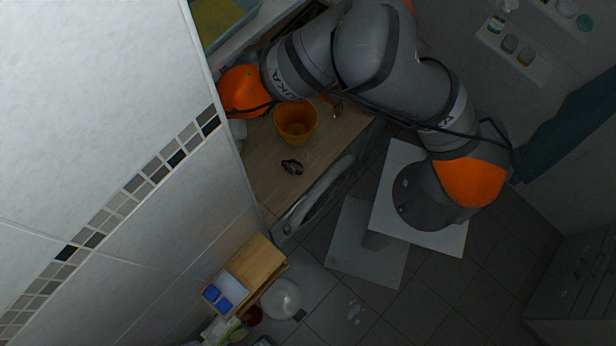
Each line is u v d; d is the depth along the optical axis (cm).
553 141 146.7
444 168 74.0
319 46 64.9
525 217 205.7
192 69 30.3
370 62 52.0
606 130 131.0
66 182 26.3
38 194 24.3
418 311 187.9
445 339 181.9
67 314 39.9
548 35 125.2
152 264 52.3
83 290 39.6
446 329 183.9
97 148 27.0
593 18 104.7
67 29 18.1
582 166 155.3
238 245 88.4
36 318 34.2
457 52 171.4
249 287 88.2
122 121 27.4
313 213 178.3
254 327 185.6
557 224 199.2
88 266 37.2
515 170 179.1
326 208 208.8
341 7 60.3
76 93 21.7
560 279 165.3
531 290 189.8
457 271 195.2
